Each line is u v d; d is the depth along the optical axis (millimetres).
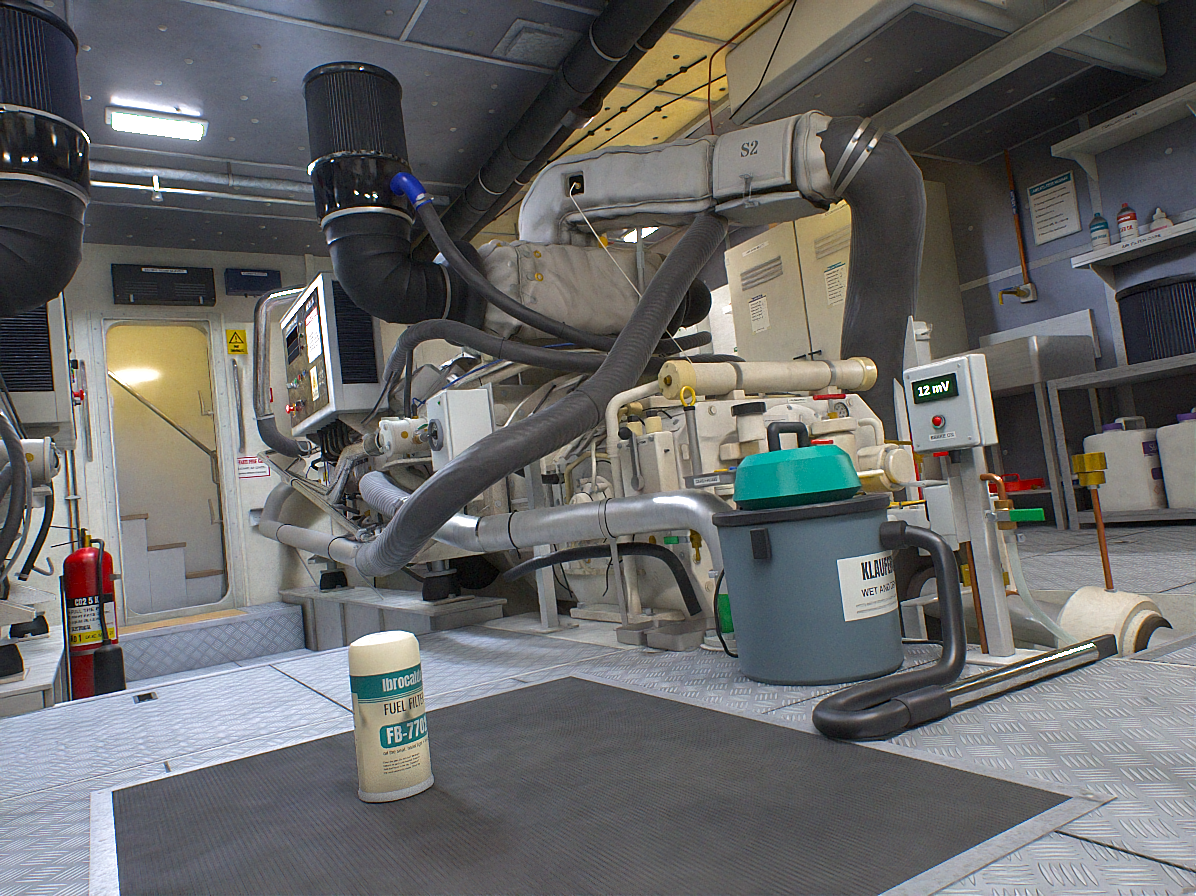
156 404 6018
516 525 2136
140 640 3980
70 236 2394
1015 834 749
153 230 4552
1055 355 3575
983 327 4230
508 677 1743
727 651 1592
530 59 3272
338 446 3547
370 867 849
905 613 1659
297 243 4996
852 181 2529
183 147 3669
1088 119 3748
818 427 2209
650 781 997
